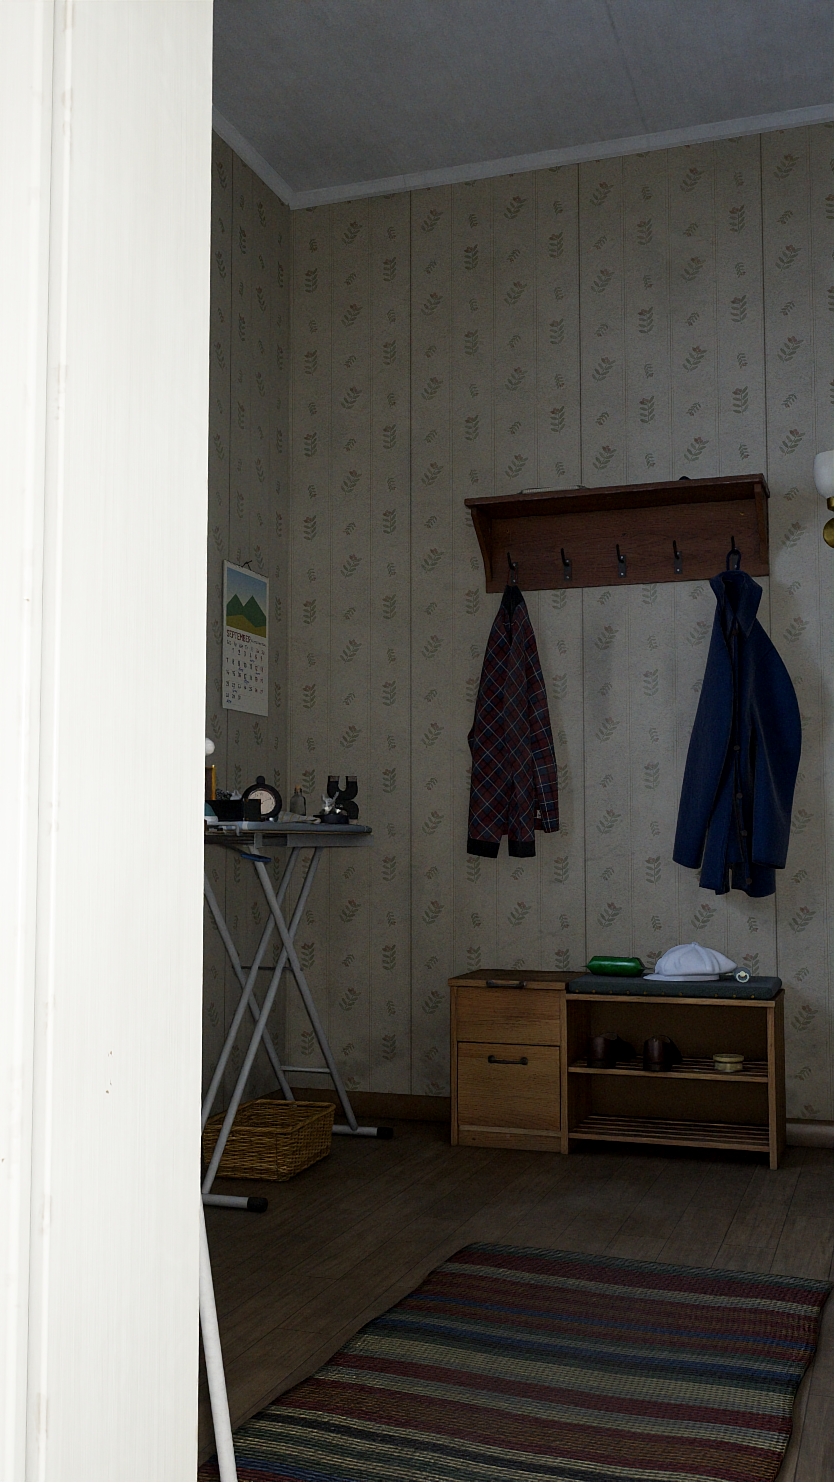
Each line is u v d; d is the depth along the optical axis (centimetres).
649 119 396.3
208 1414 197.8
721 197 399.1
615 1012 390.3
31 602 53.9
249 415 412.4
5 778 53.4
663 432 399.8
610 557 400.5
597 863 397.3
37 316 54.8
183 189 65.2
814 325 387.9
